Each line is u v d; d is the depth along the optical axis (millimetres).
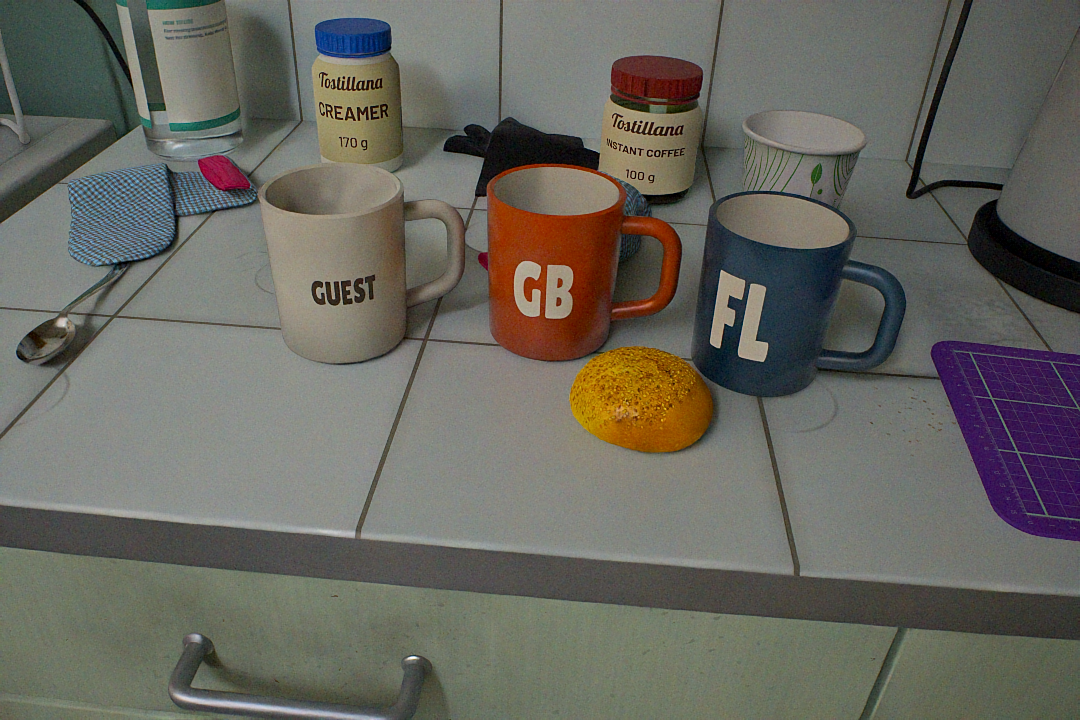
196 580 436
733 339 478
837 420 480
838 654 429
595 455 447
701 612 420
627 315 524
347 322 487
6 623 470
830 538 403
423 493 418
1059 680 429
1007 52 774
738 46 791
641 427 435
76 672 490
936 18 763
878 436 469
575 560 392
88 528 406
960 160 833
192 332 529
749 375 485
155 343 517
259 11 806
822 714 457
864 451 458
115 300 558
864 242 677
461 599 428
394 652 455
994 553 398
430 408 475
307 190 512
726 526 407
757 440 463
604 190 515
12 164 744
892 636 419
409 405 476
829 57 790
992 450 458
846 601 394
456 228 510
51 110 888
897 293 448
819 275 449
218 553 408
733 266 457
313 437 450
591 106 833
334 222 451
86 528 406
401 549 397
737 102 819
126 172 684
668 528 405
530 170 521
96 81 868
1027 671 426
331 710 429
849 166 544
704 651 435
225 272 595
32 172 734
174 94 719
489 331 544
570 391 472
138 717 510
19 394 470
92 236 622
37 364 485
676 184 702
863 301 596
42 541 414
